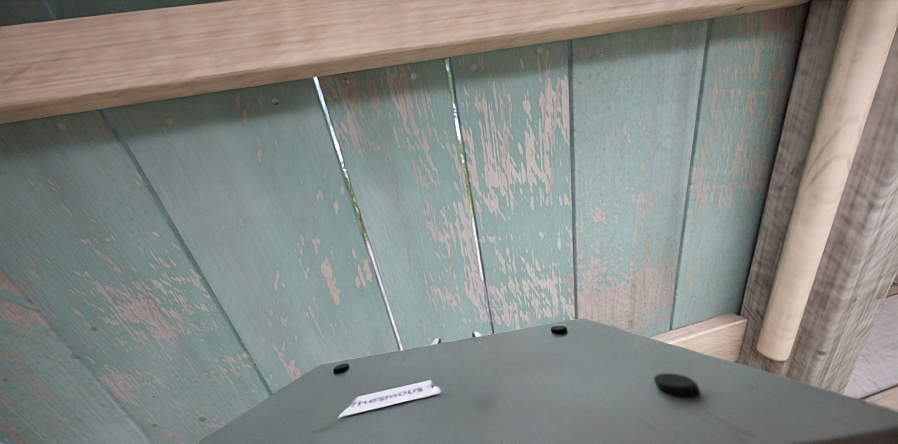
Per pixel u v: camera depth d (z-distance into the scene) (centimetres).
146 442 26.8
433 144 22.8
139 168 19.9
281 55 17.0
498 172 24.6
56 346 22.4
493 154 24.0
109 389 24.3
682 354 5.5
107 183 19.5
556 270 29.3
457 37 18.4
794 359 31.6
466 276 27.5
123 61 15.7
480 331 30.1
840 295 26.8
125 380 24.4
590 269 30.2
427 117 22.1
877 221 23.9
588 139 25.3
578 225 28.1
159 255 21.6
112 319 22.5
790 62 26.6
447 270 26.9
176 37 15.8
